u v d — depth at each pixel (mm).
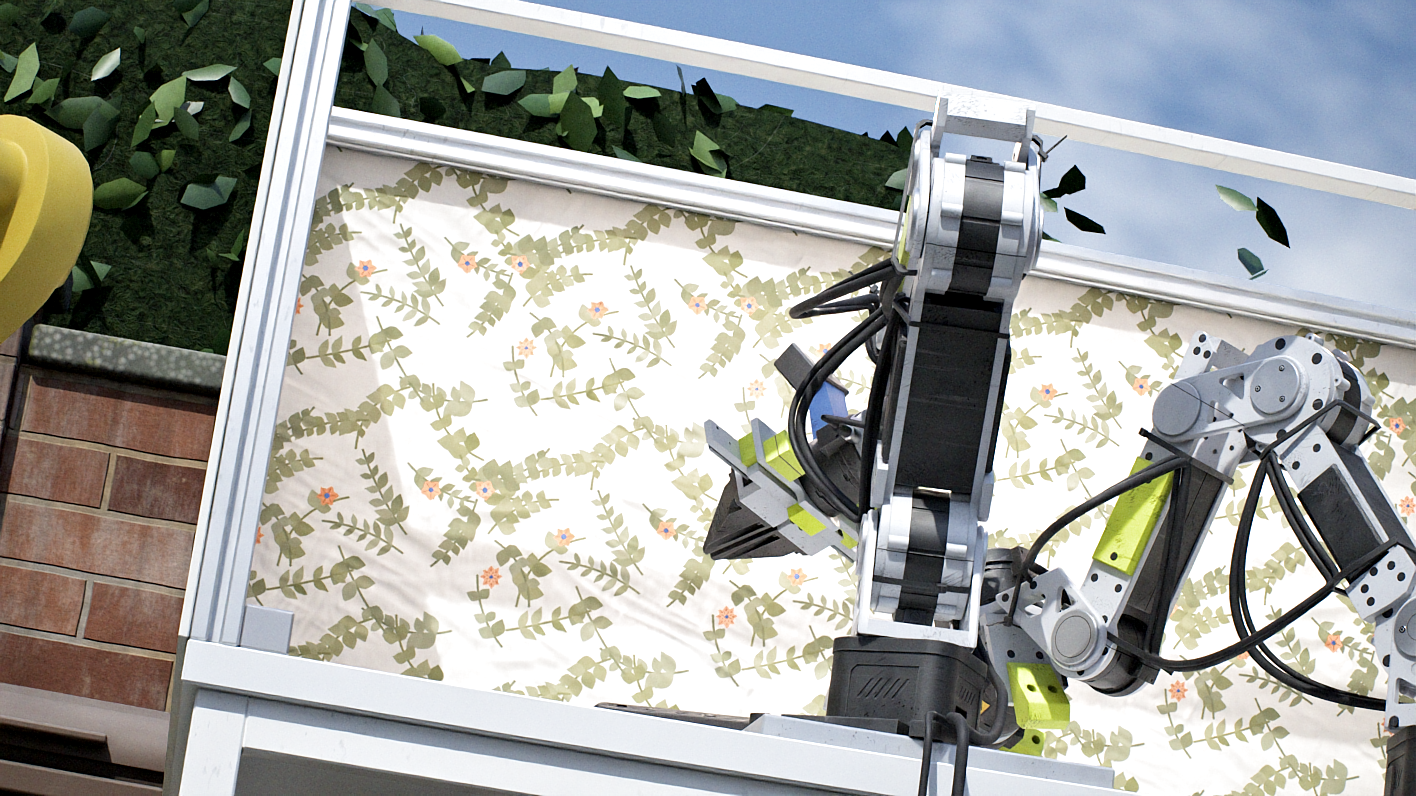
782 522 2281
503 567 2872
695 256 2982
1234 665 2974
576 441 2915
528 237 2957
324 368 2890
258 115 4514
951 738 1895
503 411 2910
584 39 2683
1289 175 2762
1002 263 1923
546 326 2938
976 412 1995
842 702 1972
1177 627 2974
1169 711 2951
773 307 2983
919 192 1946
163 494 3866
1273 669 2158
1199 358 2263
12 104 4458
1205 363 2258
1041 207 1949
